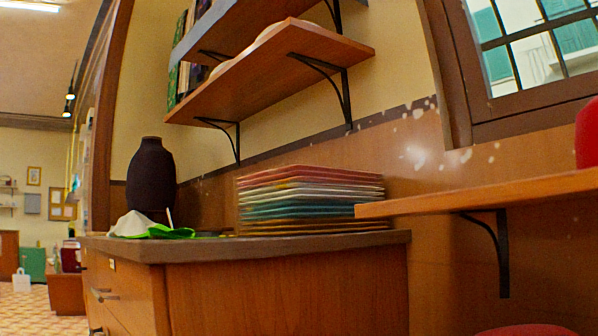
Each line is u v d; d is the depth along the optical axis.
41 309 2.843
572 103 0.487
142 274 0.425
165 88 1.665
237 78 0.871
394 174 0.730
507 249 0.533
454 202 0.368
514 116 0.571
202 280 0.432
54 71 3.497
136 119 1.550
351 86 0.839
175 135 1.666
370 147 0.784
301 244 0.519
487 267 0.560
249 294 0.469
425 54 0.686
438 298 0.625
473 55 0.634
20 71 3.278
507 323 0.513
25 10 2.243
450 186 0.632
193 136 1.543
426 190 0.670
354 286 0.591
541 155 0.504
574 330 0.421
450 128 0.673
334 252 0.576
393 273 0.657
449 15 0.674
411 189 0.696
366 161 0.790
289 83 0.926
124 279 0.519
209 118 1.159
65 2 2.331
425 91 0.684
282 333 0.488
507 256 0.531
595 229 0.424
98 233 1.083
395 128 0.736
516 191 0.316
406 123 0.715
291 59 0.790
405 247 0.692
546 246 0.484
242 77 0.868
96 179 1.380
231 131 1.270
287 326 0.496
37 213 4.769
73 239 4.182
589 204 0.436
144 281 0.418
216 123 1.221
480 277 0.567
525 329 0.379
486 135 0.613
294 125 0.993
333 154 0.869
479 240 0.578
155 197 1.224
